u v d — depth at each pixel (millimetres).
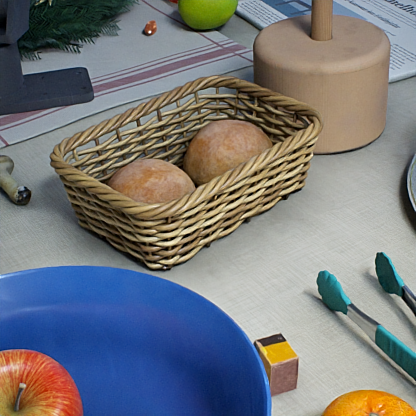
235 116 813
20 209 768
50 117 904
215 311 492
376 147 828
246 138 745
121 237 690
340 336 615
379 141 837
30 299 534
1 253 716
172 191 692
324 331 620
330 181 782
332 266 681
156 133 785
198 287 667
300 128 763
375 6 1099
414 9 1085
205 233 687
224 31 1076
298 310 640
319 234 717
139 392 535
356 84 785
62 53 1040
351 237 711
